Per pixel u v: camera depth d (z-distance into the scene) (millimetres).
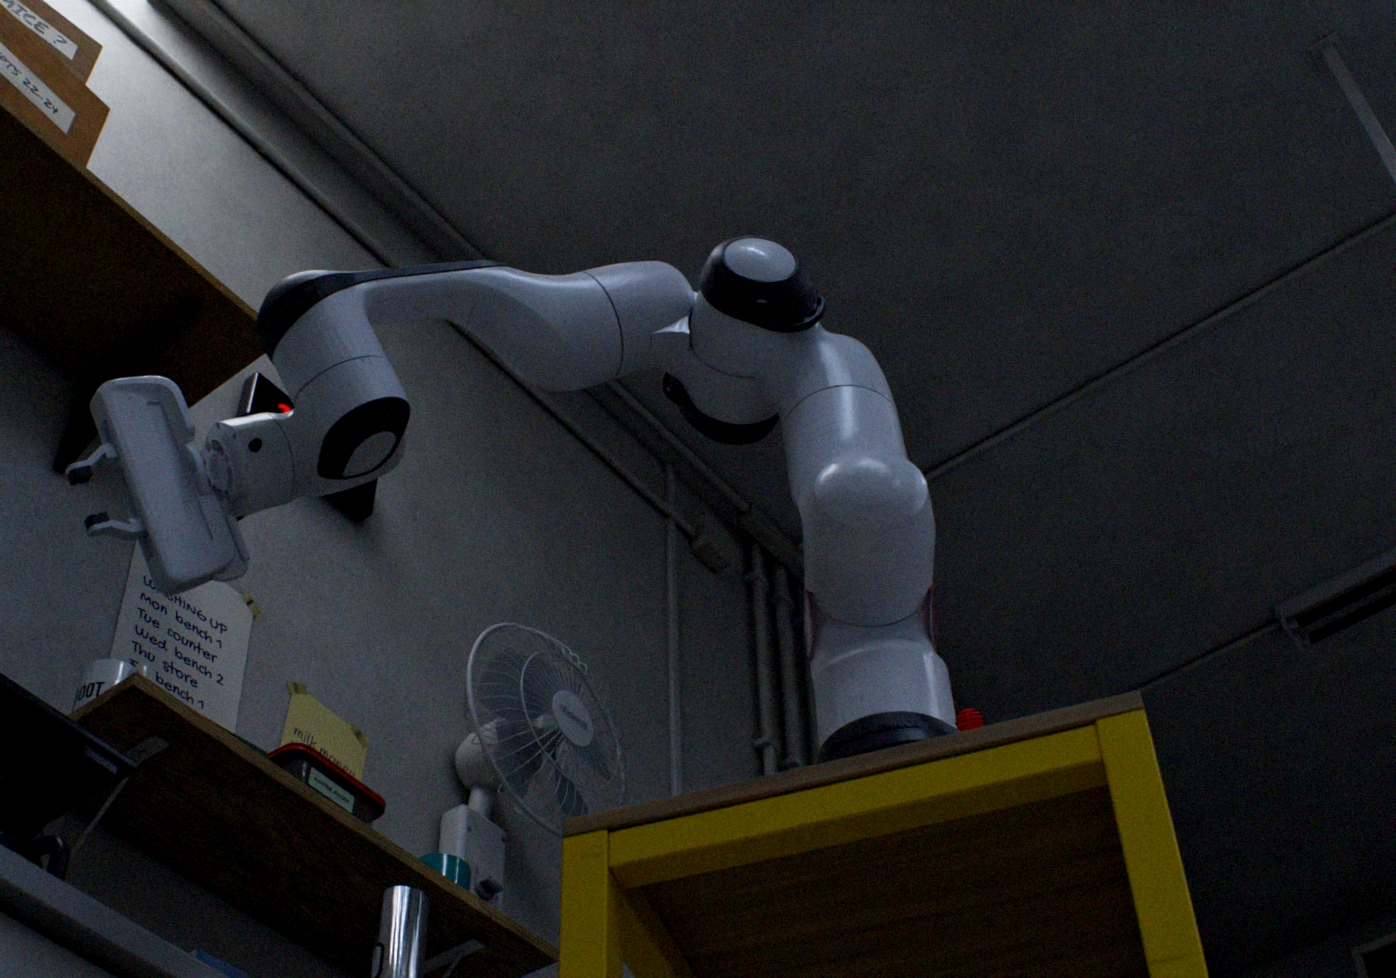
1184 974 987
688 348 1746
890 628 1510
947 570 4046
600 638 3239
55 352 2371
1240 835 4782
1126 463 3826
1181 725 4445
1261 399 3703
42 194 2196
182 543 1561
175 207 2790
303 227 3076
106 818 2056
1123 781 1093
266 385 2707
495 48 3128
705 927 1291
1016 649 4234
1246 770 4580
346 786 2184
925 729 1349
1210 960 4525
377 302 1666
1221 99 3203
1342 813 4726
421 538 2922
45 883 1293
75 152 2239
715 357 1725
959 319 3554
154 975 1347
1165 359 3627
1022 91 3195
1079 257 3450
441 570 2925
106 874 2039
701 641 3556
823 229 3403
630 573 3450
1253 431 3765
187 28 3068
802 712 3777
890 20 3096
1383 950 4659
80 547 2263
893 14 3088
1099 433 3766
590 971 1127
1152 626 4186
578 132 3250
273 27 3089
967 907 1279
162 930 2067
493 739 2629
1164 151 3282
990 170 3312
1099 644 4227
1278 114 3224
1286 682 4338
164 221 2748
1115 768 1101
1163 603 4132
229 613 2440
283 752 2138
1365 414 3734
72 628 2184
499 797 2754
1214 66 3156
